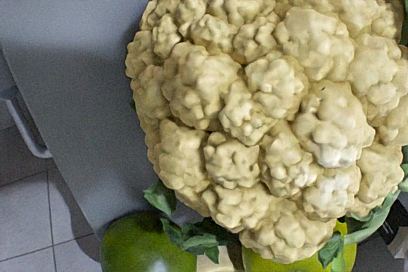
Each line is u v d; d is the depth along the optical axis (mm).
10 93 376
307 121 156
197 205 223
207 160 175
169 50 186
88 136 303
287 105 155
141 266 306
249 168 169
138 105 196
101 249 329
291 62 155
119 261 311
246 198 176
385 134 170
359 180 183
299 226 179
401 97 166
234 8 164
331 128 153
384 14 163
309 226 177
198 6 176
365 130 159
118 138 311
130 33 268
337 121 153
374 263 475
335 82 159
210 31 167
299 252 182
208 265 377
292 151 158
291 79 153
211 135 174
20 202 639
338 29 154
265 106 158
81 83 278
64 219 602
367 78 153
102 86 284
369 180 180
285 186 167
